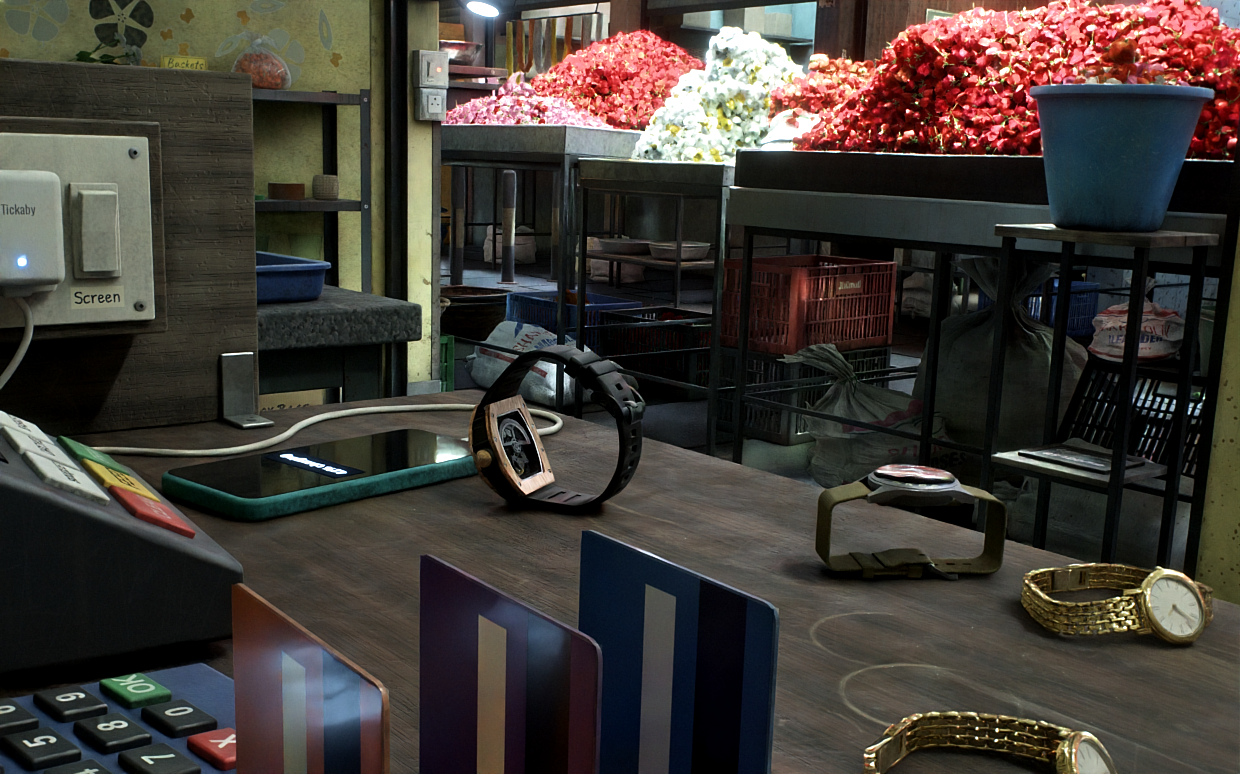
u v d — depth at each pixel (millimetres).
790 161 3503
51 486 397
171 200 745
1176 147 2512
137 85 723
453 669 232
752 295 4368
